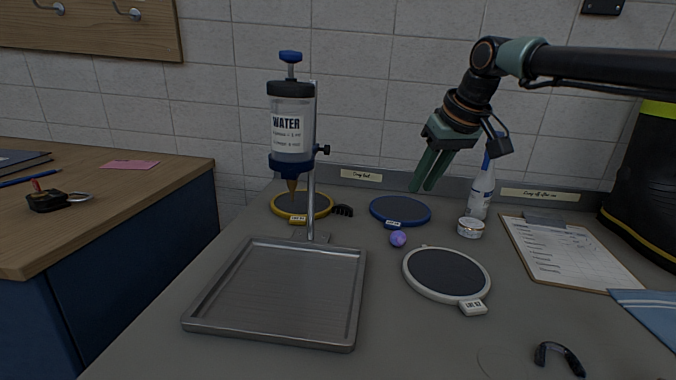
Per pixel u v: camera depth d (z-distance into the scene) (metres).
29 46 0.915
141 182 0.802
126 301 0.721
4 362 0.620
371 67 0.865
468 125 0.437
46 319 0.554
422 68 0.854
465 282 0.575
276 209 0.779
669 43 0.775
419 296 0.551
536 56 0.336
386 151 0.959
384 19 0.815
